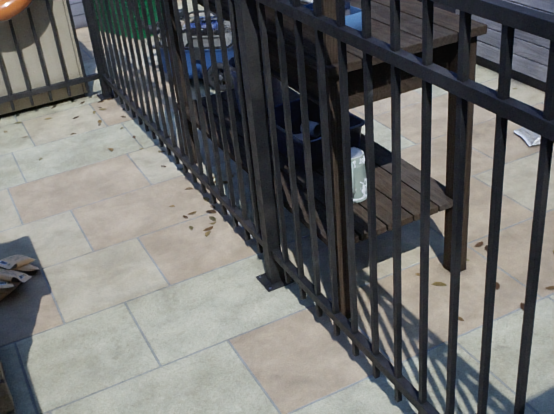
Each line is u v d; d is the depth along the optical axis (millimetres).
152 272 2891
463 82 1428
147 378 2387
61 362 2491
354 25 2286
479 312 2516
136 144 3905
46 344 2578
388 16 2415
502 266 2723
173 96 3259
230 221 3163
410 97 4105
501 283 2639
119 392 2345
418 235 2944
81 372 2440
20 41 4229
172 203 3338
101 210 3342
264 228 2642
